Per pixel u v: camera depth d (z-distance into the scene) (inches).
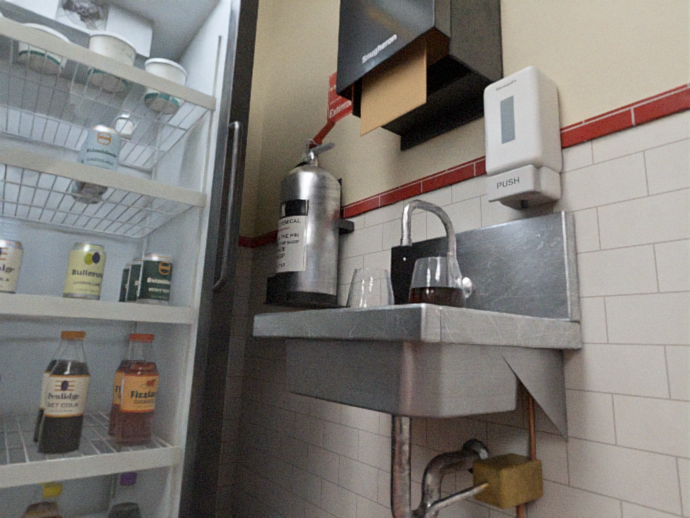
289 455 53.35
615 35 30.18
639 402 25.84
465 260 35.48
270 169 69.48
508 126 31.47
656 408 25.15
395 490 28.01
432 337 19.86
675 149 26.35
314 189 47.81
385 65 37.91
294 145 64.39
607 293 28.10
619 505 25.85
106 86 40.16
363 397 24.40
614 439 26.56
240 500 61.06
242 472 61.81
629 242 27.55
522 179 29.71
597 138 30.08
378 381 23.54
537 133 29.88
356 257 48.93
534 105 30.30
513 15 37.15
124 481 35.16
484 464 27.96
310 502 48.75
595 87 30.72
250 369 64.59
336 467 46.21
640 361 26.11
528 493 28.07
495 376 24.81
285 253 47.02
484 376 24.19
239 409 65.22
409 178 44.14
